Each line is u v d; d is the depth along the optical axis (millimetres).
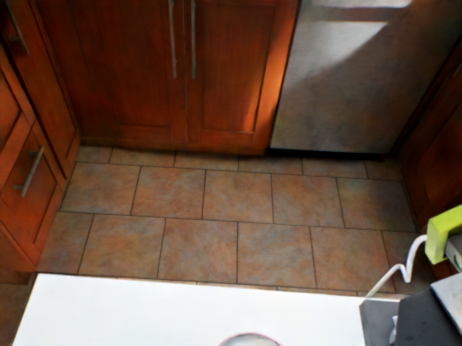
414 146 1501
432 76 1335
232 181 1672
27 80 1149
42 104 1248
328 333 441
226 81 1377
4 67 1030
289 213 1581
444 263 1258
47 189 1328
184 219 1546
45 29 1256
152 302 456
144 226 1521
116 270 1405
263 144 1614
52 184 1367
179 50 1283
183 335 434
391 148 1625
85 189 1621
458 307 83
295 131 1556
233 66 1327
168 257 1443
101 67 1352
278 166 1733
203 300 460
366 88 1378
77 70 1369
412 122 1487
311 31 1220
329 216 1578
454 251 104
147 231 1507
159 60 1323
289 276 1413
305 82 1367
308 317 451
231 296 464
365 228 1550
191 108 1477
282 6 1157
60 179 1419
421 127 1463
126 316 445
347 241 1510
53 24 1242
